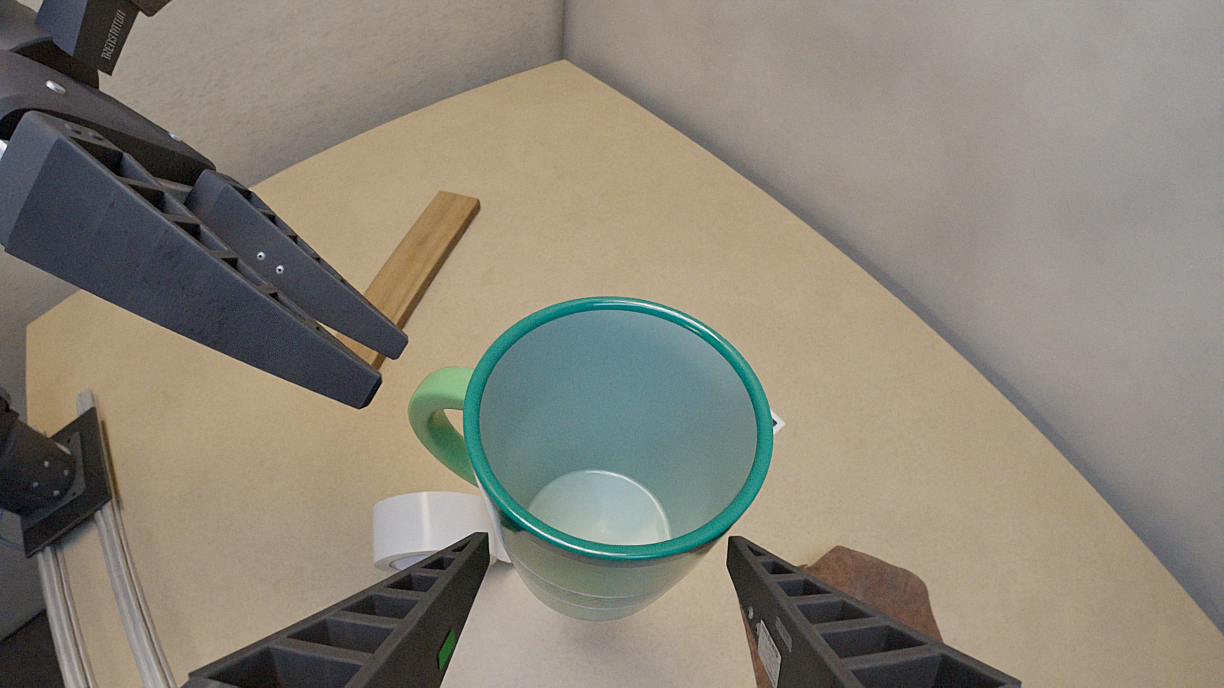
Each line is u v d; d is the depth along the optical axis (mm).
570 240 628
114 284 86
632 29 784
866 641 89
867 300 625
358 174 669
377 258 586
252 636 348
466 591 125
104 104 111
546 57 940
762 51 633
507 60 885
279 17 552
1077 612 416
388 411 482
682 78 771
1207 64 261
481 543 143
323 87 678
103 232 82
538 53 920
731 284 614
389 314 522
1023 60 393
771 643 104
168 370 472
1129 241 394
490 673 366
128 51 432
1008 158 463
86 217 79
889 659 75
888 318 612
